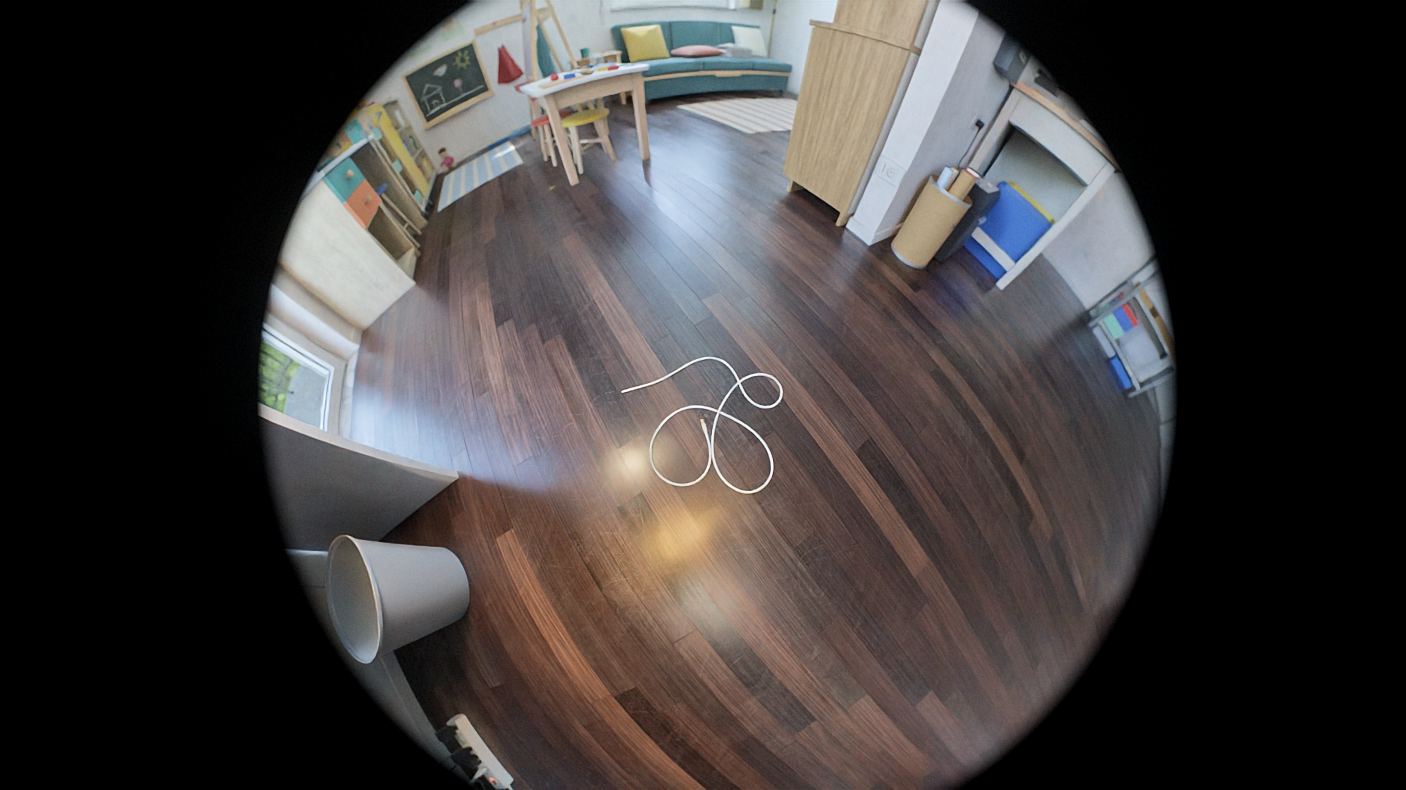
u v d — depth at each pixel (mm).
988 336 861
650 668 446
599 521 575
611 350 747
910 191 810
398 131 779
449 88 965
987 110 513
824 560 559
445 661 360
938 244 838
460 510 545
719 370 735
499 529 541
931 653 441
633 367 729
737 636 487
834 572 547
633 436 657
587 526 568
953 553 551
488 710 325
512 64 1146
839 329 808
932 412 713
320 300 491
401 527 492
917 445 672
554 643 447
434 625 322
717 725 389
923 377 759
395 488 413
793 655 468
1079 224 937
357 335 726
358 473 302
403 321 785
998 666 382
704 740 368
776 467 642
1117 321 830
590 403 685
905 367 769
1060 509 574
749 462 645
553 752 304
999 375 788
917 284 931
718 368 737
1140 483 570
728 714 403
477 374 702
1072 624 371
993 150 848
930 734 323
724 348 762
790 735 373
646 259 893
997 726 273
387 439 590
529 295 825
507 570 504
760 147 1365
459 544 509
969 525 579
